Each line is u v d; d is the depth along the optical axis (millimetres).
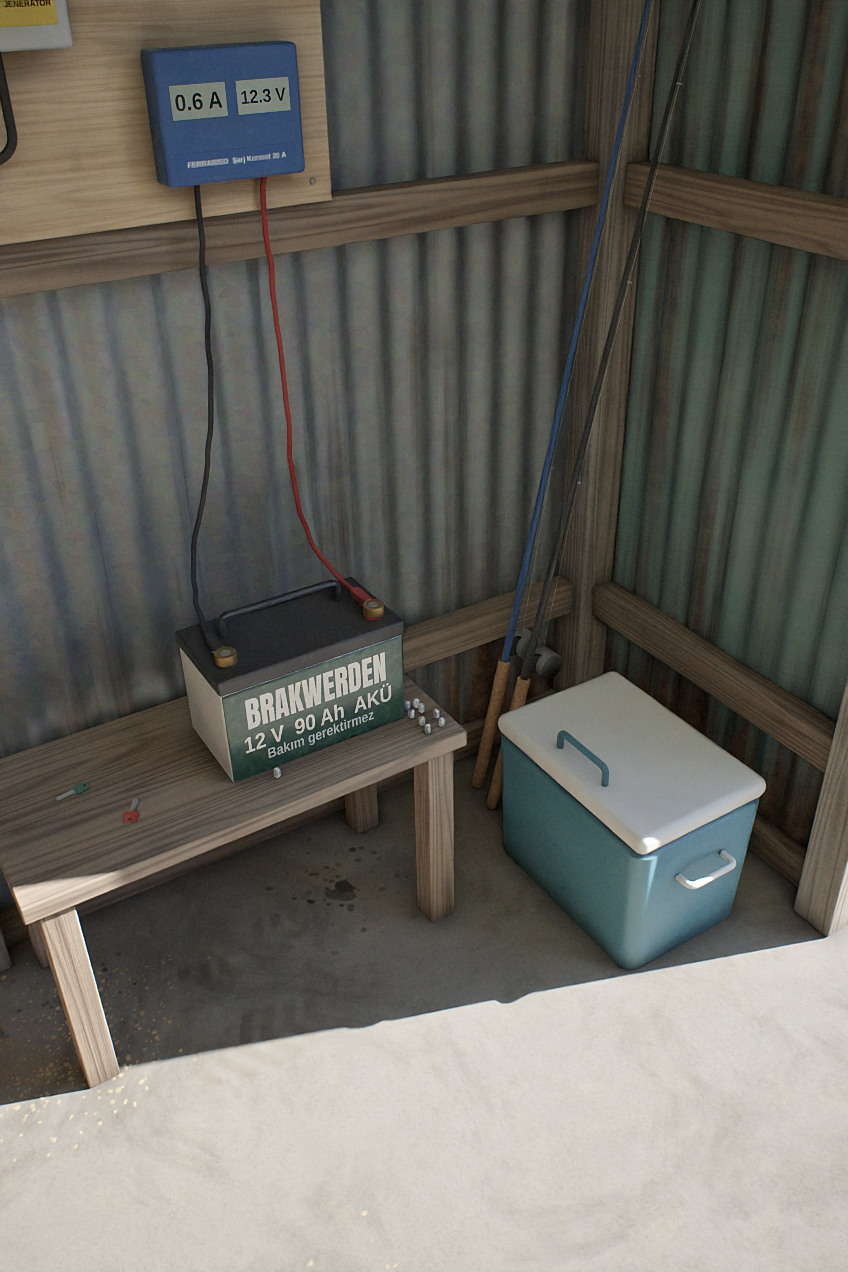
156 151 1403
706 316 1838
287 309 1698
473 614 2164
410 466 1969
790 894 2006
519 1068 1705
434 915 1955
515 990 1833
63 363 1559
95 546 1713
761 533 1889
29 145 1336
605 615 2248
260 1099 1666
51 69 1312
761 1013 1784
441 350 1895
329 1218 1507
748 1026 1763
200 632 1673
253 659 1607
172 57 1336
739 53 1626
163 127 1368
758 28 1598
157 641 1850
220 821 1589
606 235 1863
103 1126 1632
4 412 1539
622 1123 1622
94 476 1671
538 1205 1518
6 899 1939
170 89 1351
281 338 1620
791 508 1812
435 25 1628
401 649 1718
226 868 2088
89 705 1848
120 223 1436
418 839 1895
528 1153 1584
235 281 1634
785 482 1794
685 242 1834
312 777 1669
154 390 1646
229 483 1795
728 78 1651
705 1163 1566
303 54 1463
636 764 1834
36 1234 1495
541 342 2009
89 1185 1553
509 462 2094
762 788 1796
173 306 1615
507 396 2024
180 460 1727
